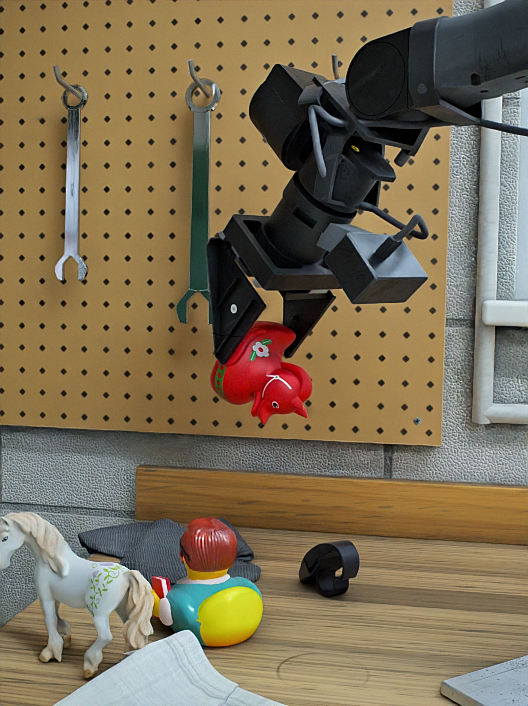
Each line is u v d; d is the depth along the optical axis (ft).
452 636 2.098
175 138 2.975
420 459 2.962
